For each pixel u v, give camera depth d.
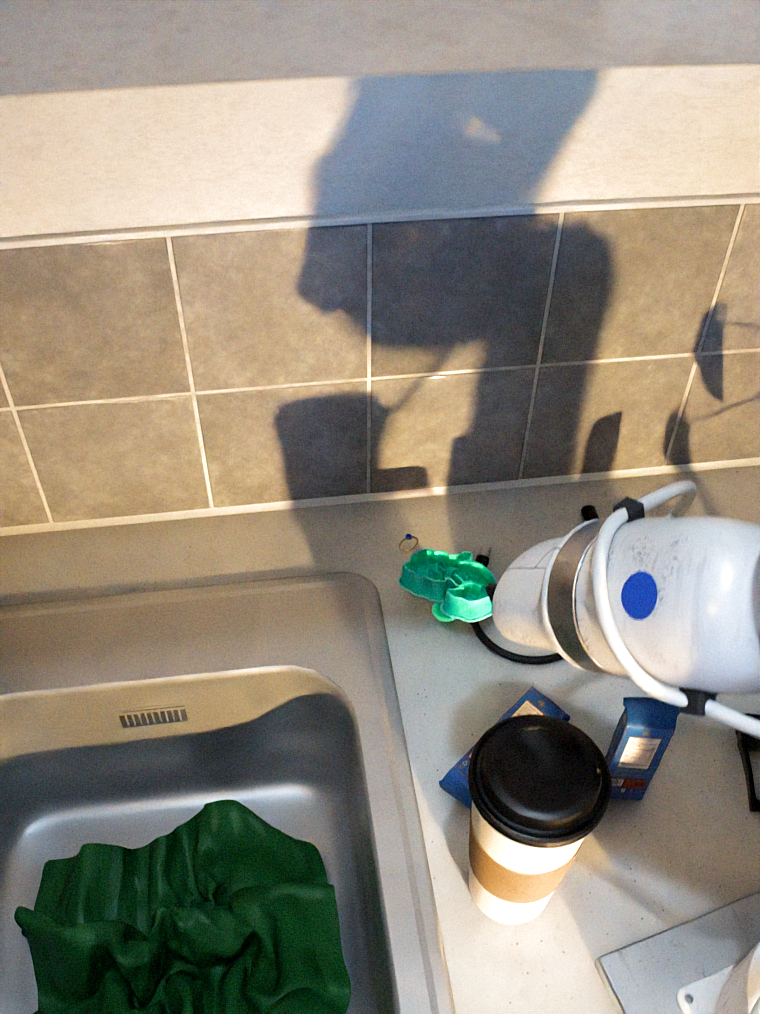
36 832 0.852
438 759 0.725
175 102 0.634
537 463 0.924
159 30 0.262
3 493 0.852
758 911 0.631
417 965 0.616
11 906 0.803
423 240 0.730
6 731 0.783
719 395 0.893
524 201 0.726
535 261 0.758
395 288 0.757
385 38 0.272
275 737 0.849
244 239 0.707
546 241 0.746
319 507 0.914
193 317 0.749
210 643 0.797
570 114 0.680
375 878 0.662
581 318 0.805
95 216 0.684
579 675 0.781
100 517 0.891
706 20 0.281
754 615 0.370
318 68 0.276
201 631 0.806
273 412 0.831
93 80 0.269
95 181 0.665
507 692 0.769
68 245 0.690
